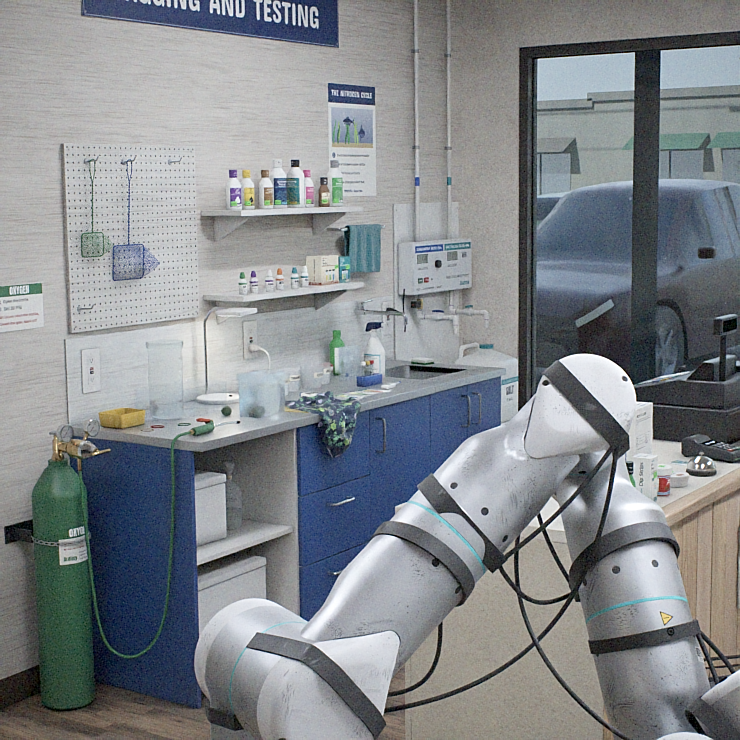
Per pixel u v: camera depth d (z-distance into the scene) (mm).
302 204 5484
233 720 1310
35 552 4503
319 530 5020
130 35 4861
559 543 3249
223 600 4762
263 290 5440
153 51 4962
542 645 3308
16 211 4485
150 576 4599
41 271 4591
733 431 4267
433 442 5647
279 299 5671
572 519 1406
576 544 1396
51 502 4436
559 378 1362
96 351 4809
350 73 5980
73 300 4695
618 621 1339
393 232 6336
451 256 6594
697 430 4272
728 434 4233
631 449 3857
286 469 4924
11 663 4597
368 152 6130
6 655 4577
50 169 4594
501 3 6590
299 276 5774
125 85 4857
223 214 5166
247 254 5480
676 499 3541
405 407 5451
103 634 4531
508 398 6582
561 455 1352
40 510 4452
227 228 5258
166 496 4513
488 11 6634
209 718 1360
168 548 4537
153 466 4530
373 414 5264
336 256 5732
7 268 4470
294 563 4956
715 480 3758
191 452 4436
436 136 6600
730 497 3825
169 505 4511
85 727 4405
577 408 1350
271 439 4947
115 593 4703
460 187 6819
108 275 4825
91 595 4771
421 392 5496
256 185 5498
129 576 4655
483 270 6820
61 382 4699
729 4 5976
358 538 5236
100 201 4769
